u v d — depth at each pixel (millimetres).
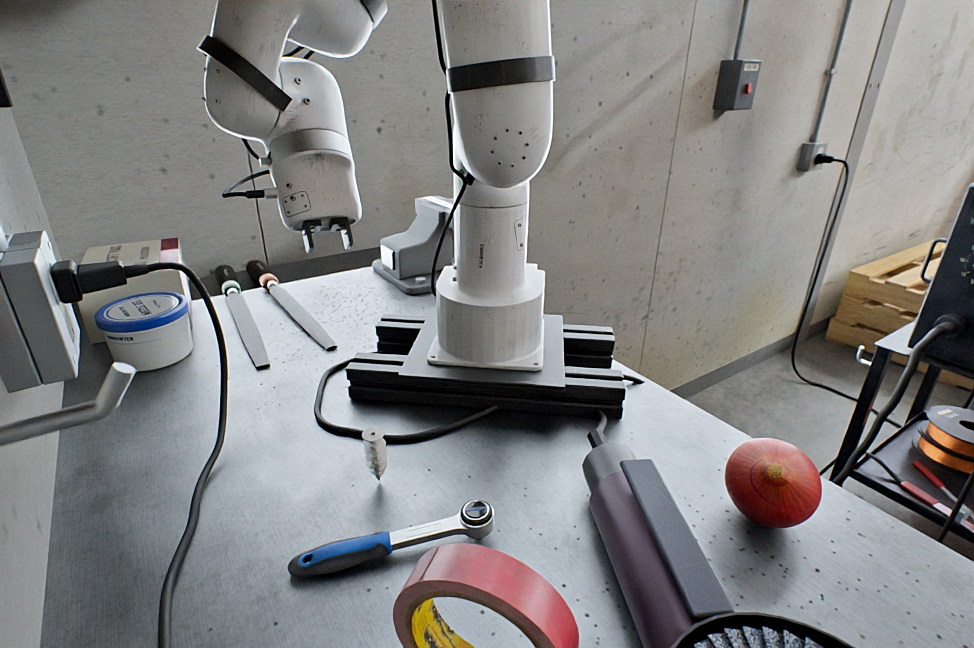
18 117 783
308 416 577
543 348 624
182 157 916
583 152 1422
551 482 487
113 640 350
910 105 2417
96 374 653
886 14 2027
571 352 678
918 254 2787
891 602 379
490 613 369
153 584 388
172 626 359
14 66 762
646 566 345
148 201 911
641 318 1838
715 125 1691
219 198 970
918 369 2396
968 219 1148
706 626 271
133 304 677
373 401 604
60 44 780
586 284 1616
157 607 371
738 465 427
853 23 1923
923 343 1154
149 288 732
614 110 1430
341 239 1129
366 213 1140
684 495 473
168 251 809
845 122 2143
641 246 1699
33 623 346
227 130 466
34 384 428
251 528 436
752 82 1604
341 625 360
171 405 594
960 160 3020
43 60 776
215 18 440
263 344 713
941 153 2826
